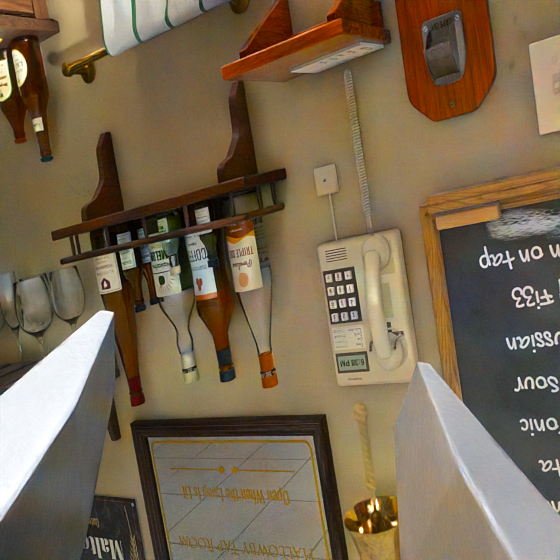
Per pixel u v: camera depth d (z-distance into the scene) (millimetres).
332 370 1265
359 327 1178
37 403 54
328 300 1202
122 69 1425
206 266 1260
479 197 1007
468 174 1067
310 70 1131
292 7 1186
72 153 1549
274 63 1011
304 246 1253
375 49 1093
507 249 1045
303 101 1205
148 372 1532
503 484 56
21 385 55
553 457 1059
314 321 1268
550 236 1007
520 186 975
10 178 1685
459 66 1020
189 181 1376
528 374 1059
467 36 1016
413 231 1133
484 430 63
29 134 1619
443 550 60
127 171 1465
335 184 1185
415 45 1060
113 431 1598
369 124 1144
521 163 1021
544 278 1022
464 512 56
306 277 1262
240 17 1247
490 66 1005
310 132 1207
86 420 60
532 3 977
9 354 1809
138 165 1445
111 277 1404
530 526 52
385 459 1234
